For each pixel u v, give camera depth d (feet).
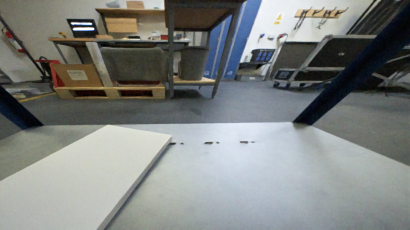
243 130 1.275
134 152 0.816
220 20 3.683
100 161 0.746
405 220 0.529
